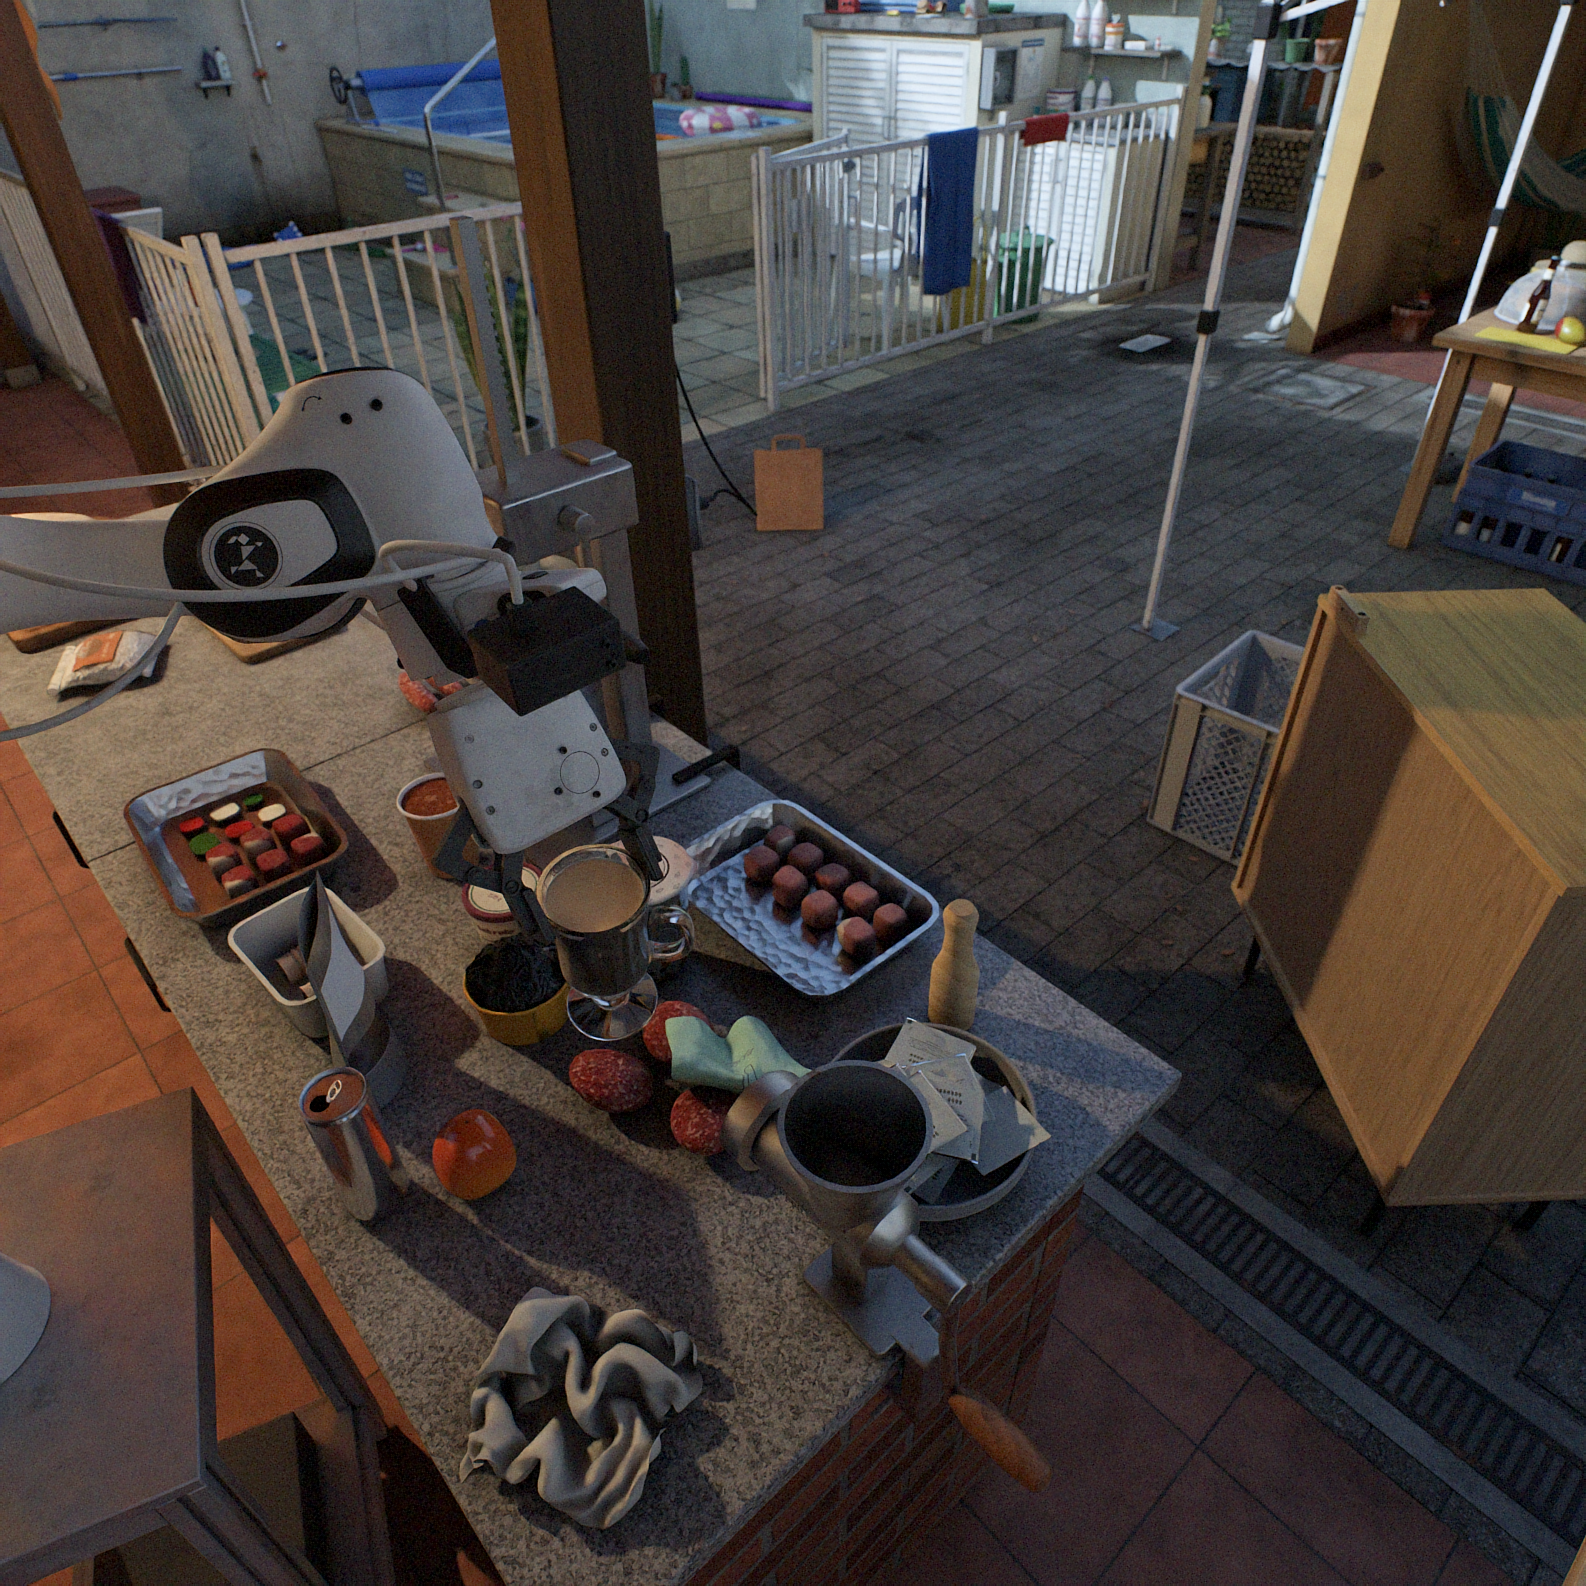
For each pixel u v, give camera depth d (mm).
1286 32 11395
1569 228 6940
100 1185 1093
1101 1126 1062
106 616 690
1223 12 12386
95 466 4957
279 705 1687
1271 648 2771
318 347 3806
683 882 1130
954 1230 980
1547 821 1408
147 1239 1046
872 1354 891
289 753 1585
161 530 691
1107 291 6806
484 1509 810
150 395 4010
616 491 1247
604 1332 881
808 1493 1028
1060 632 3604
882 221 7429
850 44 7009
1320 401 5317
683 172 7108
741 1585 1017
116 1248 1039
